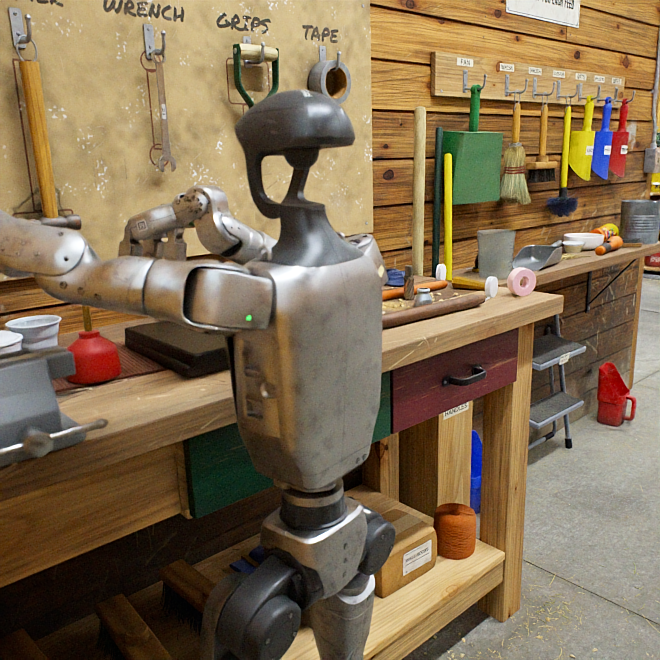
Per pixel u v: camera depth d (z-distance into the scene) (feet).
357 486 6.890
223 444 3.361
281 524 2.896
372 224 6.385
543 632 5.725
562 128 8.545
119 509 3.086
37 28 4.090
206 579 4.918
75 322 4.622
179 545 5.548
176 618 4.962
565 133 8.193
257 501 6.058
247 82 5.172
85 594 5.032
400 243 6.791
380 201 6.490
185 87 4.825
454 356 4.596
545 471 8.638
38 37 4.102
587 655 5.447
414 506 7.168
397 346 4.015
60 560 2.929
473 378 4.570
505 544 5.654
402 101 6.461
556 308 5.261
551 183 8.589
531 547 6.972
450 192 6.712
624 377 11.229
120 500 3.081
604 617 5.887
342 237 2.842
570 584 6.353
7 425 2.361
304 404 2.506
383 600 5.093
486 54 7.227
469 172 6.887
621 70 9.350
